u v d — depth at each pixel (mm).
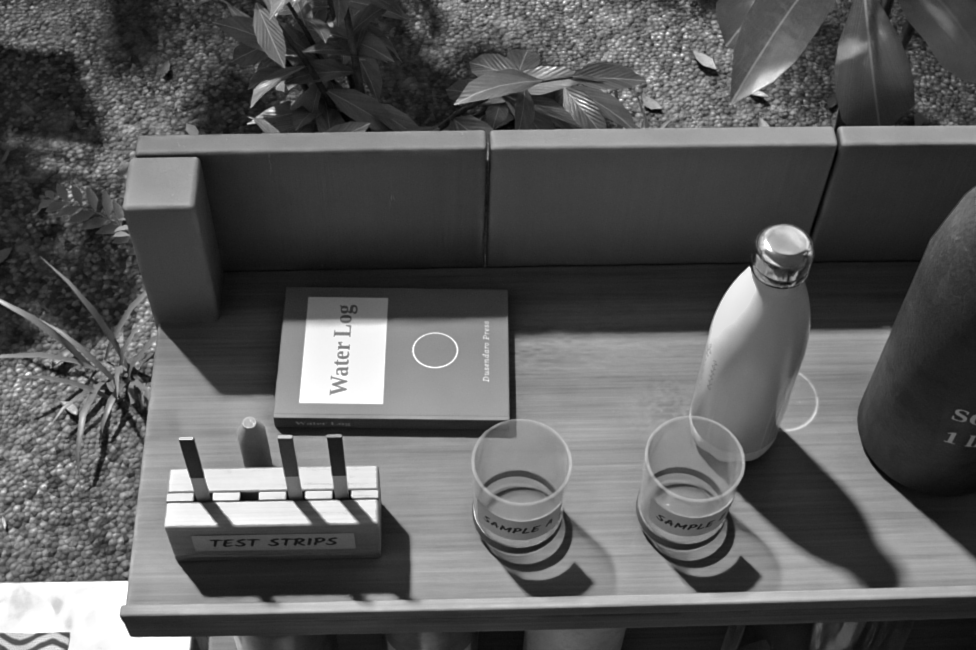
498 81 2558
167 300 955
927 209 970
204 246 916
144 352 2805
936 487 888
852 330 977
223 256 991
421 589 862
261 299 987
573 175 932
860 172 937
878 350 967
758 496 901
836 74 2528
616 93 3167
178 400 939
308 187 935
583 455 917
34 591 1470
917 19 2341
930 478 882
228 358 959
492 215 963
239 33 2734
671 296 992
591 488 903
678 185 943
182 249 912
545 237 984
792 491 903
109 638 1441
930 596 849
